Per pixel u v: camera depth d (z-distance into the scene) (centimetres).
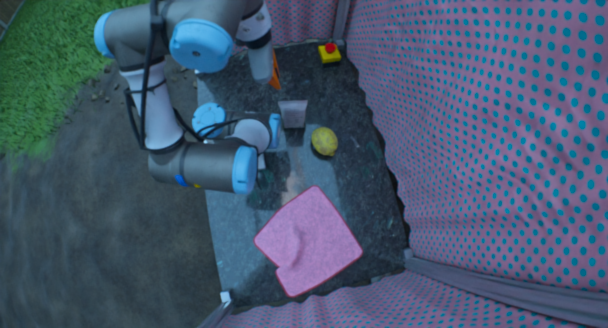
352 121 76.8
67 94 184.8
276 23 74.9
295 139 75.1
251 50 34.4
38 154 164.5
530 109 21.8
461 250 40.3
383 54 59.1
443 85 39.9
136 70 22.1
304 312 52.3
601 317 8.0
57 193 150.6
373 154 73.5
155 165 31.8
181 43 17.9
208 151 32.4
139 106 25.8
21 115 181.7
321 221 67.4
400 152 61.4
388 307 43.0
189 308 134.4
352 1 68.0
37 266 131.7
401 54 49.7
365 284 141.1
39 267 131.7
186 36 17.4
